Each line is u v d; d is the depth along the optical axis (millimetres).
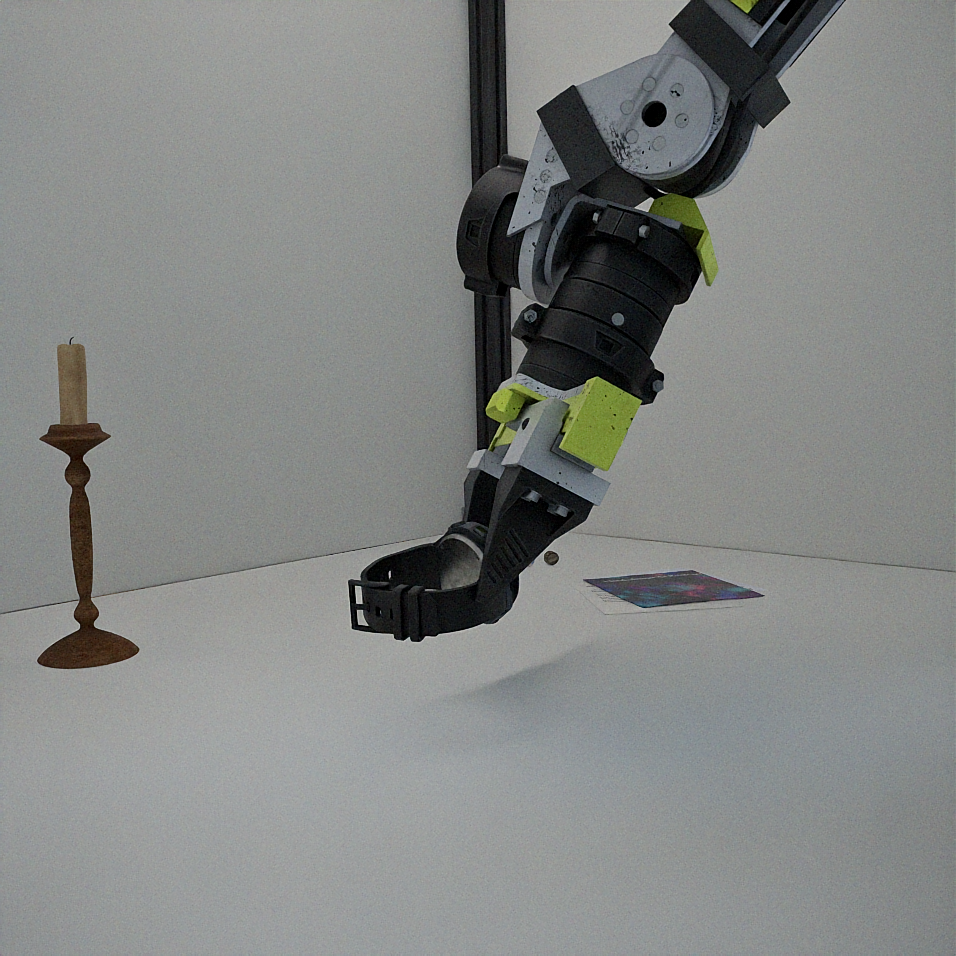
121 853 326
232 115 822
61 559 728
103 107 735
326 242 907
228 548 842
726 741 420
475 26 1031
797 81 830
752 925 275
